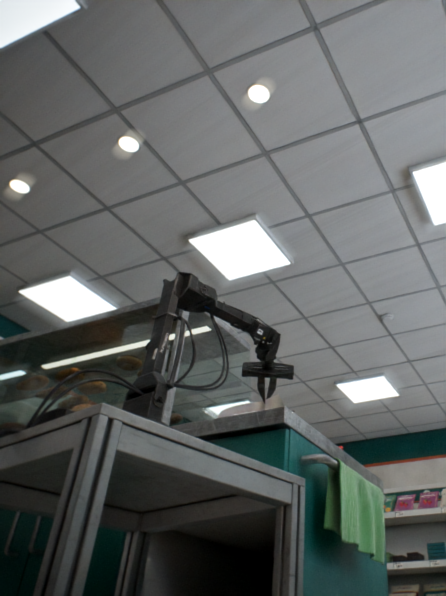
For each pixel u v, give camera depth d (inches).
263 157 130.47
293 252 160.95
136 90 115.00
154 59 109.08
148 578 51.47
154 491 42.32
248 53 108.00
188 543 57.81
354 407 260.13
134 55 108.34
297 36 105.10
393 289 177.40
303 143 127.00
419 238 155.88
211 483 34.81
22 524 55.98
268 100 116.98
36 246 158.07
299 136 125.37
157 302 75.13
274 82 113.58
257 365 61.29
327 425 279.95
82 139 125.71
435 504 138.04
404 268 167.87
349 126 122.91
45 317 190.69
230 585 62.75
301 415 268.37
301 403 255.81
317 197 141.85
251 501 41.92
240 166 132.81
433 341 206.50
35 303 183.23
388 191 140.04
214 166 132.80
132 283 173.76
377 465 287.43
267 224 150.58
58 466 36.77
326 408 261.09
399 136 125.45
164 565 53.80
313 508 50.88
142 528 47.27
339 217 148.32
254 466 37.52
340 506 53.13
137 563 46.21
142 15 101.64
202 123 122.14
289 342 206.61
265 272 169.34
